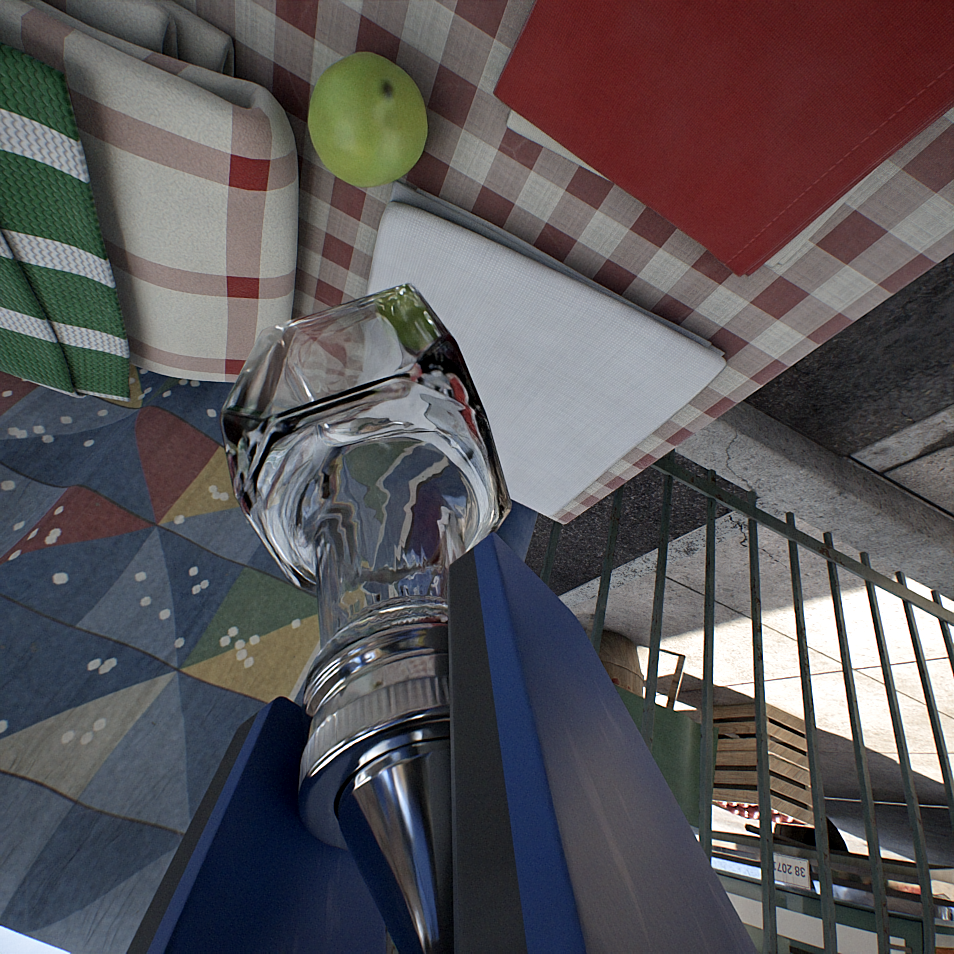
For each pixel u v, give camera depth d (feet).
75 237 1.120
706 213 0.994
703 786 2.766
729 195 0.962
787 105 0.836
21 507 1.705
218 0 0.986
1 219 1.077
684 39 0.811
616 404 1.413
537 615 0.176
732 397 1.353
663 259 1.121
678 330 1.225
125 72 0.892
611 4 0.804
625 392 1.366
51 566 1.562
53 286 1.230
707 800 2.720
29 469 1.764
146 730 1.491
